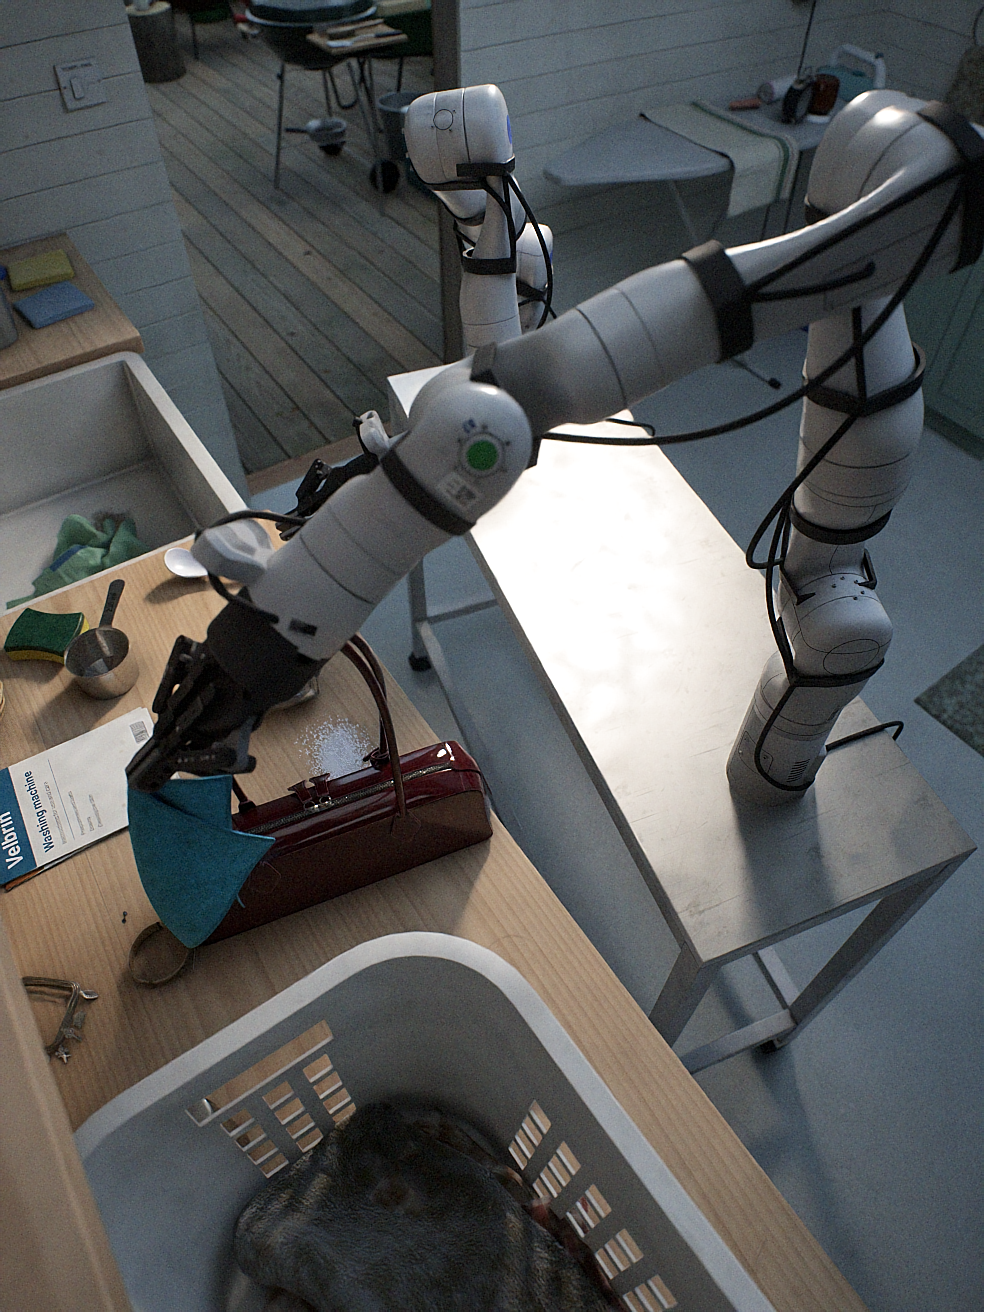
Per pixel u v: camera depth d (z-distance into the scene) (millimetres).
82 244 1938
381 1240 640
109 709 1055
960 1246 1449
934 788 2042
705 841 1009
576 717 1122
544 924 884
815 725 907
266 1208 669
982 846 1944
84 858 928
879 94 512
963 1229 1465
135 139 1855
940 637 2346
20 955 859
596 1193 729
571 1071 571
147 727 1031
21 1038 394
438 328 3349
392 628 2362
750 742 981
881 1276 1424
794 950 1794
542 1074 600
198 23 6139
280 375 3143
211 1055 576
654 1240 544
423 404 525
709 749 1091
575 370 507
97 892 903
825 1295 679
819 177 532
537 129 2390
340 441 2891
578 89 2375
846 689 863
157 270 2073
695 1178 736
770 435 2919
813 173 539
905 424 634
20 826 945
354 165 4383
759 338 525
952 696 2202
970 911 1845
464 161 900
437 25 2156
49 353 1569
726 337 510
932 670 2272
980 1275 1420
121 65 1746
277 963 857
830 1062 1651
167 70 5235
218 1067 577
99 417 1639
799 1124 1581
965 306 2604
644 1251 562
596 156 2253
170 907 710
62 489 1691
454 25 2099
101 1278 334
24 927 877
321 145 4393
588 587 1270
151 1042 807
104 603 1167
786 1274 689
